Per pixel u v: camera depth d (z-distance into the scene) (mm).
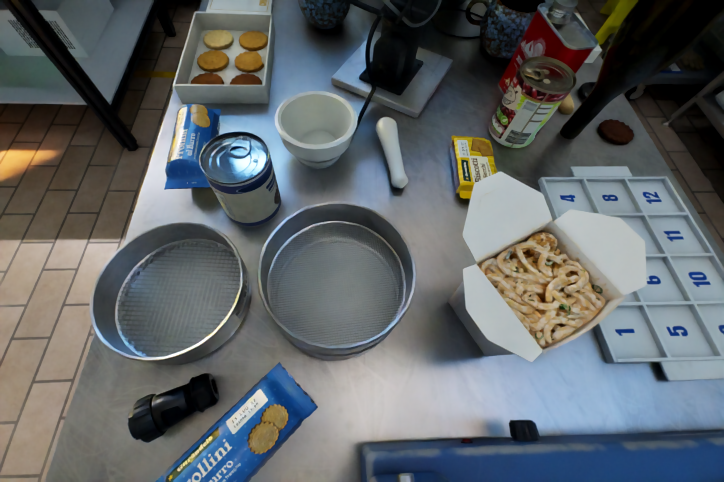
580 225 312
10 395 1062
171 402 303
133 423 290
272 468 312
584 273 309
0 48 1474
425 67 579
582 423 343
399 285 346
